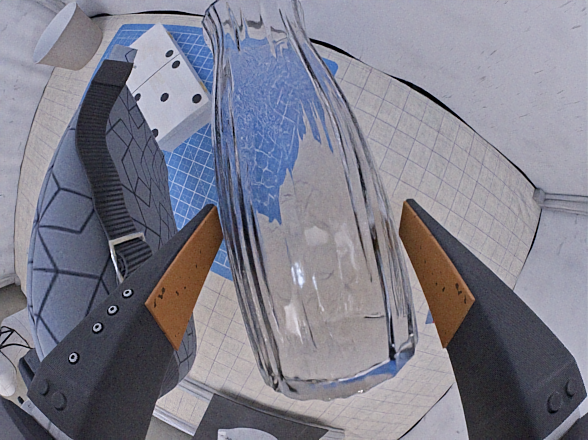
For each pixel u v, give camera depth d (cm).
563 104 14.7
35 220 7.9
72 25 26.6
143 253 13.2
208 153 43.0
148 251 13.8
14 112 34.3
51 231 8.2
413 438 44.9
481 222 41.8
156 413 48.3
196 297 7.6
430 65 31.4
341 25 32.4
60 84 43.0
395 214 42.7
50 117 44.2
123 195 13.8
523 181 40.1
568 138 18.4
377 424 48.2
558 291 27.3
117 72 13.7
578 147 17.3
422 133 40.9
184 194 44.0
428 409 47.2
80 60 38.4
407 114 40.7
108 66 13.2
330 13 30.1
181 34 40.5
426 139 40.9
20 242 49.6
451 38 22.3
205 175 43.4
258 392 48.2
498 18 13.2
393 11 22.8
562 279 27.3
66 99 43.4
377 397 47.1
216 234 9.8
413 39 26.6
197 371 48.4
